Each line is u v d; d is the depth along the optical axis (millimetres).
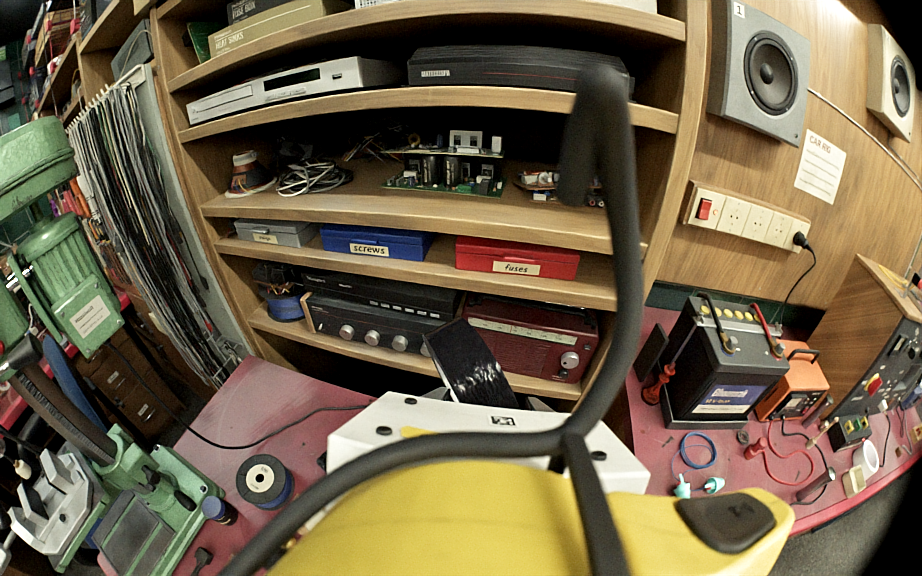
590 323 429
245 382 650
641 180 321
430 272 428
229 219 575
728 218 442
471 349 231
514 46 284
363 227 469
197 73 352
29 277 181
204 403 1443
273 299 637
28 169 140
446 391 231
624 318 51
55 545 109
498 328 484
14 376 148
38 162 149
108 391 922
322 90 347
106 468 256
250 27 323
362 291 539
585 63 245
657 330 469
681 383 410
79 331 223
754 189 400
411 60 305
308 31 283
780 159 329
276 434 541
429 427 112
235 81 523
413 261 454
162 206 527
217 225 573
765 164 358
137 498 336
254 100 379
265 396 619
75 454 240
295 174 535
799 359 297
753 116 292
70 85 610
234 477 453
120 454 282
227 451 499
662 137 253
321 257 482
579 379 472
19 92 613
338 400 612
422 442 60
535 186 394
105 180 462
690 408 373
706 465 315
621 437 479
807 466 186
